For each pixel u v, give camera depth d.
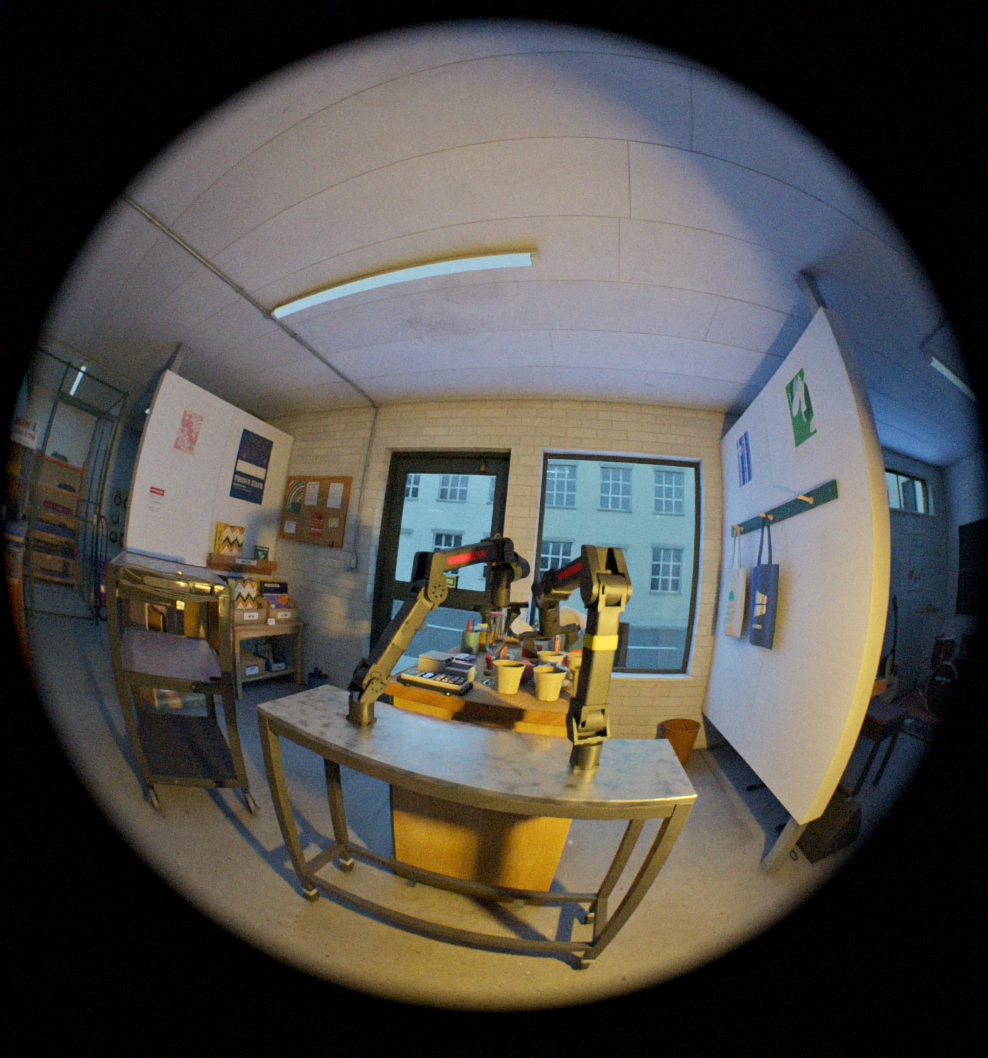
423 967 0.317
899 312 0.612
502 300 1.693
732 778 1.507
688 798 0.441
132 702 1.155
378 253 1.342
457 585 2.891
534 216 1.109
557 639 1.465
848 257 0.605
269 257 1.227
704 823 1.115
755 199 0.656
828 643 0.871
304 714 0.690
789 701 1.041
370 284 1.492
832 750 0.593
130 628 1.045
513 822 0.819
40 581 1.376
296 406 3.168
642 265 1.276
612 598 0.673
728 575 2.001
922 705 0.886
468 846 0.824
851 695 0.619
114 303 0.966
